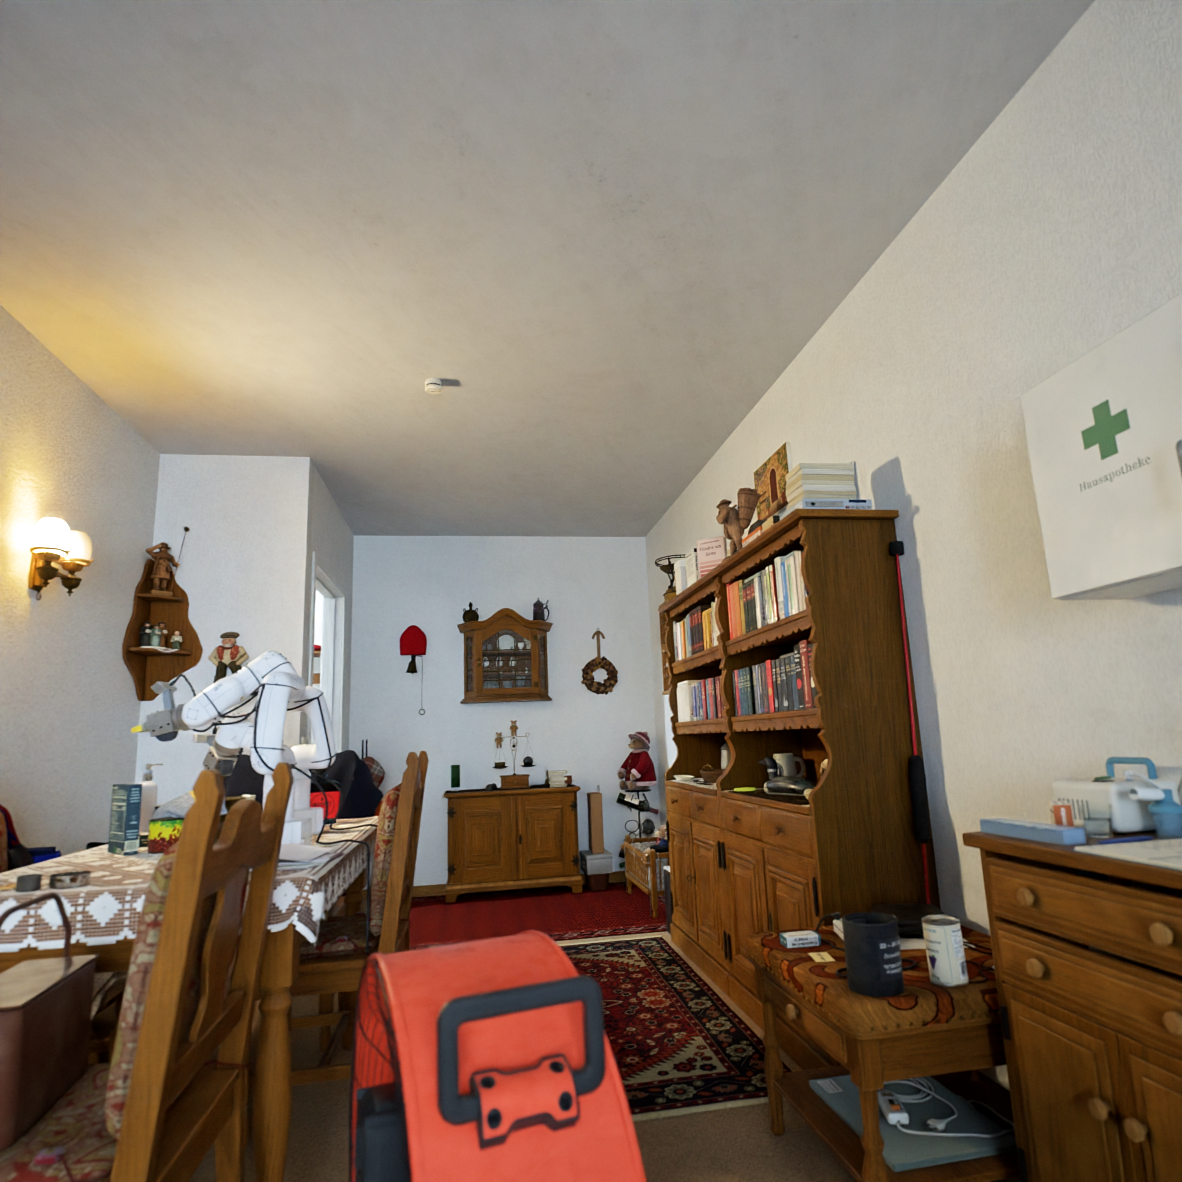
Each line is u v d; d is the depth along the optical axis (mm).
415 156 2019
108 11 1579
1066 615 1752
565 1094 778
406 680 5455
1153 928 1085
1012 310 1918
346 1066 2012
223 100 1814
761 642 2798
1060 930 1298
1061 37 1737
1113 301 1614
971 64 1802
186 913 1040
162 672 3707
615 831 5496
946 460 2194
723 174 2133
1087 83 1672
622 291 2677
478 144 1988
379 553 5604
